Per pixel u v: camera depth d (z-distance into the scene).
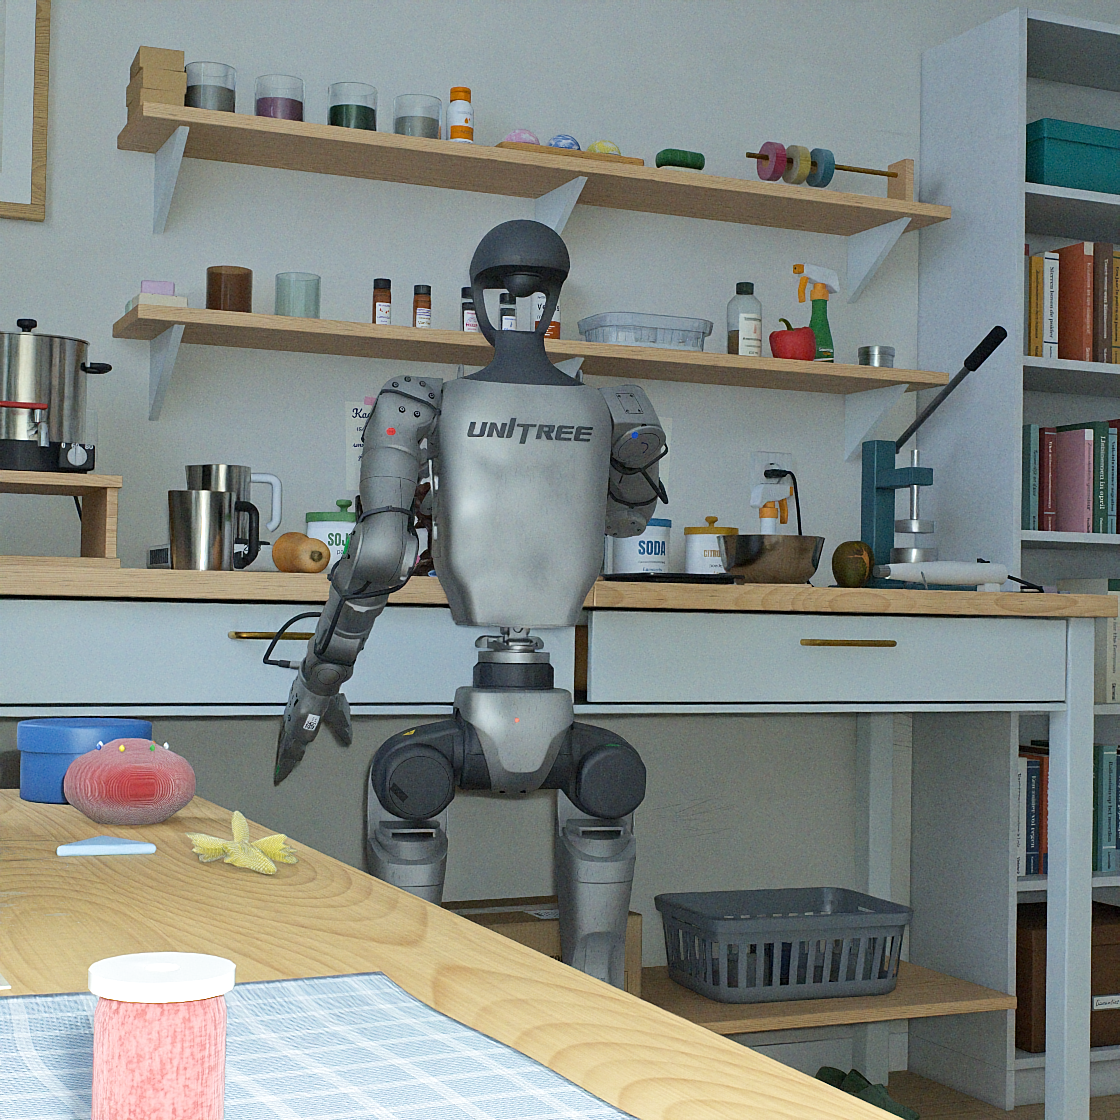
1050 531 3.223
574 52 3.188
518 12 3.145
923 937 3.394
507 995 0.533
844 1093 0.430
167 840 0.874
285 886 0.736
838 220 3.274
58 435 2.510
